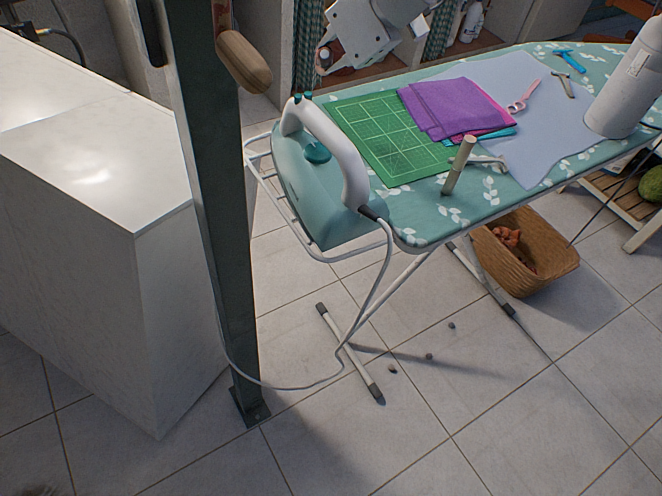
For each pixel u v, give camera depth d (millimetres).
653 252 1931
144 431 1258
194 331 1051
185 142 512
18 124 829
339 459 1272
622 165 1913
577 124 868
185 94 435
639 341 1637
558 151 805
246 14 2144
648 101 782
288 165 653
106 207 713
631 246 1882
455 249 1778
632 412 1461
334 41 2273
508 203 707
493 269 1710
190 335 1042
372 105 824
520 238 1817
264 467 1237
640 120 853
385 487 1240
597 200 2102
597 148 827
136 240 698
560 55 1043
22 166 742
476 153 775
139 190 763
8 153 759
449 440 1339
